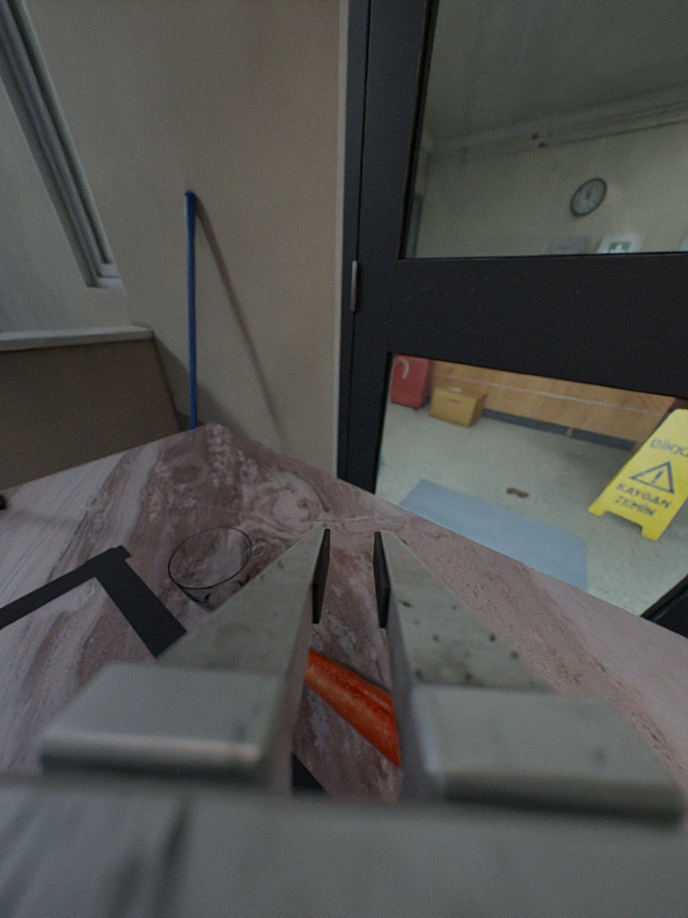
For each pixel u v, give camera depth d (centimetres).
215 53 62.0
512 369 55.4
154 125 79.6
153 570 37.2
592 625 33.1
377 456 86.5
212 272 91.4
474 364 58.9
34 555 38.6
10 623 31.0
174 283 105.4
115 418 131.7
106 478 54.0
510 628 32.4
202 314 103.7
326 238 65.2
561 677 28.4
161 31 66.9
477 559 40.6
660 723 25.7
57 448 118.9
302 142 59.5
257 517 46.3
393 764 22.8
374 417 79.4
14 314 265.4
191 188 81.6
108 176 100.6
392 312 64.0
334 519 46.6
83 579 35.8
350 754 23.2
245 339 96.1
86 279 149.8
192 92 68.9
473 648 5.2
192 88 68.4
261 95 60.2
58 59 90.0
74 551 39.4
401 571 7.7
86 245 142.4
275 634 5.4
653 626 33.2
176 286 105.4
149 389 138.9
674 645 31.5
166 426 151.6
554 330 49.4
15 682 26.6
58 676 27.1
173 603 33.5
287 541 42.2
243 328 94.3
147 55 71.6
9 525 43.1
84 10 76.7
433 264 55.5
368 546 41.9
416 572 7.7
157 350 135.6
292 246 71.0
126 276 122.7
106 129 91.1
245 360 100.9
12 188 149.8
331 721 24.9
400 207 54.6
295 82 55.6
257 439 118.8
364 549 41.4
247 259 80.9
